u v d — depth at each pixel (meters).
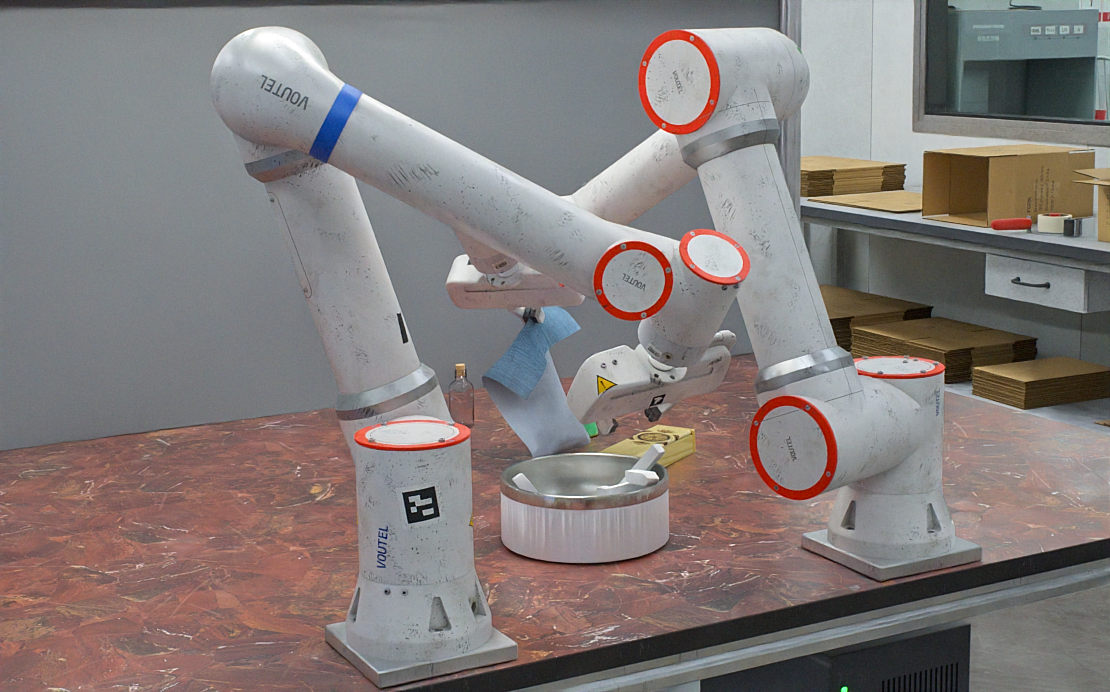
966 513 2.179
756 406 2.798
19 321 2.579
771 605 1.853
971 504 2.219
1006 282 5.181
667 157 2.126
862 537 1.957
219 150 2.686
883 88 6.745
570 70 2.961
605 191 2.206
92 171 2.597
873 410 1.873
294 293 2.782
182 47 2.634
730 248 1.800
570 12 2.944
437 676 1.670
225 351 2.741
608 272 1.650
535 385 2.405
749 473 2.389
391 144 1.609
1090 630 3.929
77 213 2.596
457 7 2.842
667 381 1.883
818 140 7.167
